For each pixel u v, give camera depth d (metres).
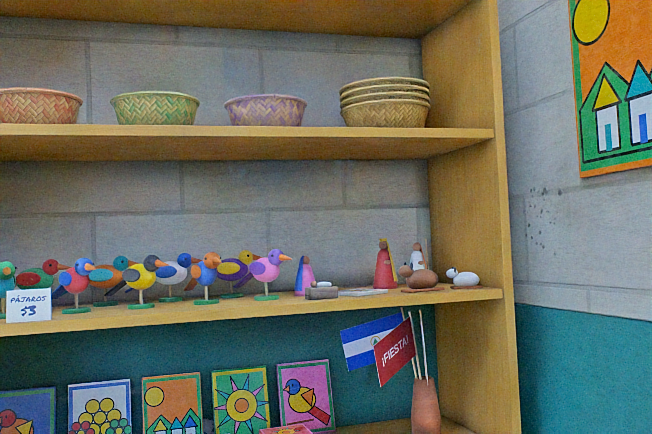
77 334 1.410
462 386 1.524
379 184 1.633
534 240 1.431
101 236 1.434
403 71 1.669
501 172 1.349
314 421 1.510
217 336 1.497
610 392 1.214
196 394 1.454
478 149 1.420
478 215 1.428
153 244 1.466
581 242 1.280
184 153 1.380
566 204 1.321
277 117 1.303
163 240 1.473
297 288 1.376
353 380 1.587
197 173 1.503
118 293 1.439
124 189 1.454
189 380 1.458
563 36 1.314
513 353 1.335
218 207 1.513
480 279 1.429
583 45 1.233
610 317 1.209
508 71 1.508
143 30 1.484
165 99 1.234
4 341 1.367
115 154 1.351
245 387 1.488
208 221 1.504
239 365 1.508
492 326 1.386
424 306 1.652
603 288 1.224
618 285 1.185
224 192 1.519
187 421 1.434
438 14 1.503
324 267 1.580
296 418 1.500
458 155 1.508
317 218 1.581
